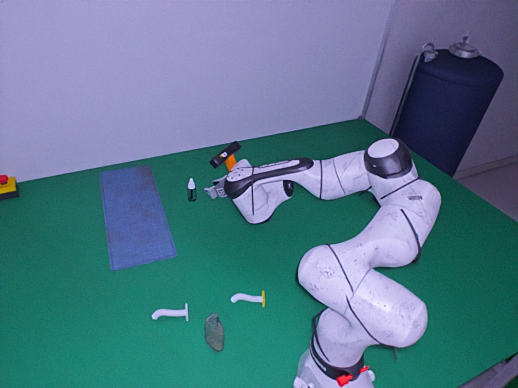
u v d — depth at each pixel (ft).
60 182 4.806
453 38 6.897
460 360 3.199
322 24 5.314
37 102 4.295
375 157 2.737
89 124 4.714
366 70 6.203
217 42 4.800
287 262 3.959
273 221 4.459
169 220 4.364
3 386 2.812
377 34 5.851
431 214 2.486
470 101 5.640
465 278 3.932
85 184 4.804
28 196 4.552
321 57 5.649
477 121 5.969
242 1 4.624
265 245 4.137
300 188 5.013
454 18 6.606
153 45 4.476
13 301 3.391
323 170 3.180
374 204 4.835
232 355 3.112
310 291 2.396
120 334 3.200
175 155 5.471
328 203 4.794
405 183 2.643
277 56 5.307
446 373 3.100
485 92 5.583
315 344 2.709
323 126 6.481
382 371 3.080
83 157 4.945
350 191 3.193
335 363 2.599
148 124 5.068
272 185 3.543
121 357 3.042
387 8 5.637
